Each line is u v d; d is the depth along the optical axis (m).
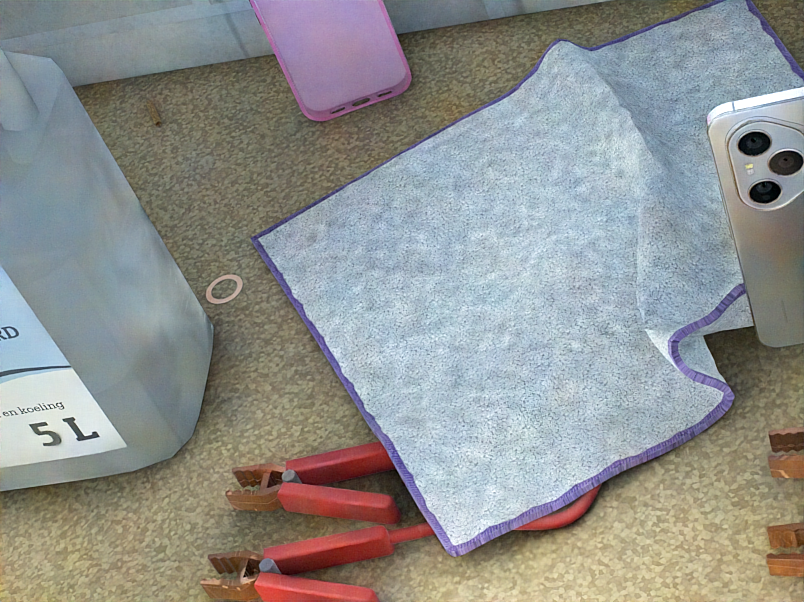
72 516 0.890
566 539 0.777
